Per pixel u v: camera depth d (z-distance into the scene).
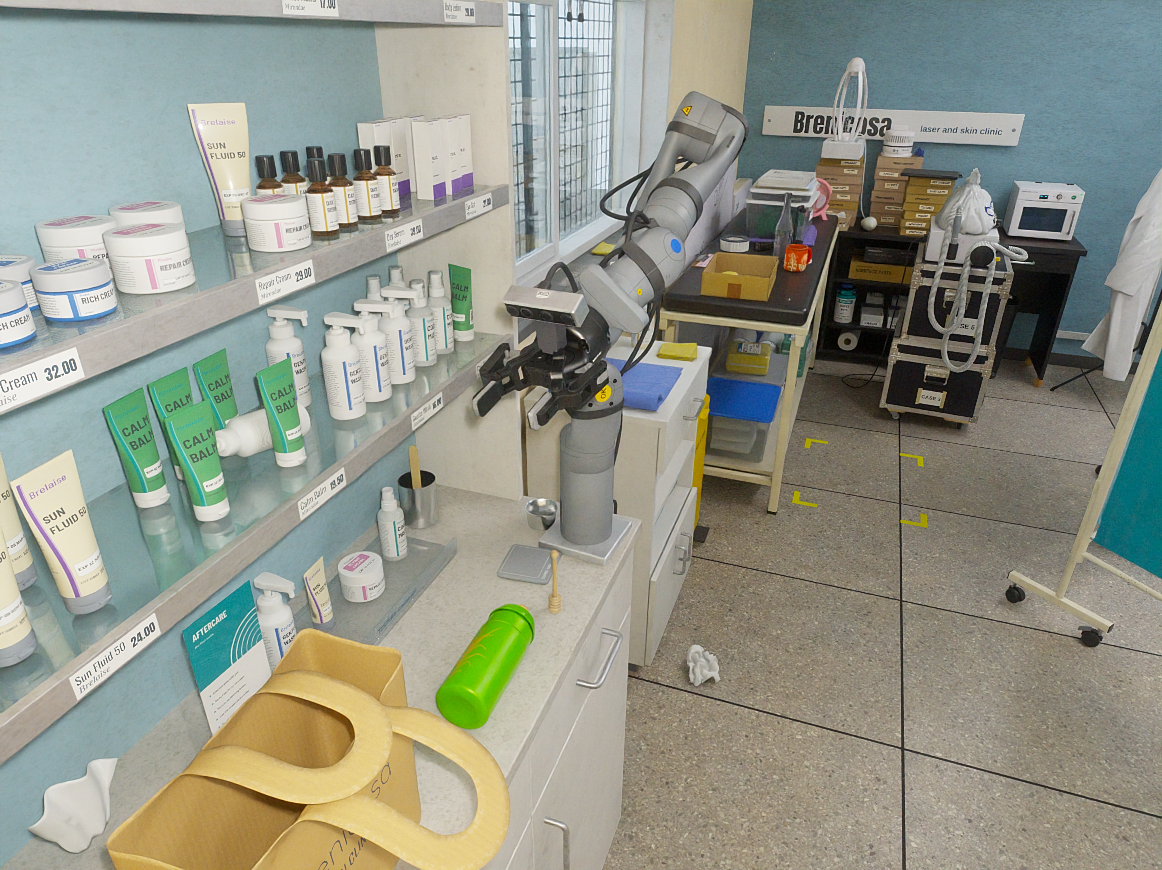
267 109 1.010
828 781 1.991
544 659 1.112
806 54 4.346
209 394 0.908
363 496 1.373
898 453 3.582
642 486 2.012
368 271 1.278
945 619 2.554
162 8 0.600
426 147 1.084
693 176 1.059
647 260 0.931
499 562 1.317
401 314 1.118
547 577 1.269
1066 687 2.288
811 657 2.391
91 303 0.631
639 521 1.433
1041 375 4.227
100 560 0.689
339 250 0.852
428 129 1.072
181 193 0.905
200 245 0.944
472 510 1.462
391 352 1.126
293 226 0.836
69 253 0.714
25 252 0.747
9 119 0.714
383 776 0.771
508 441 1.440
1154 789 1.977
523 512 1.457
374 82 1.212
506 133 1.190
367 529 1.402
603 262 0.955
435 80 1.193
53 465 0.649
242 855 0.757
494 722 1.009
